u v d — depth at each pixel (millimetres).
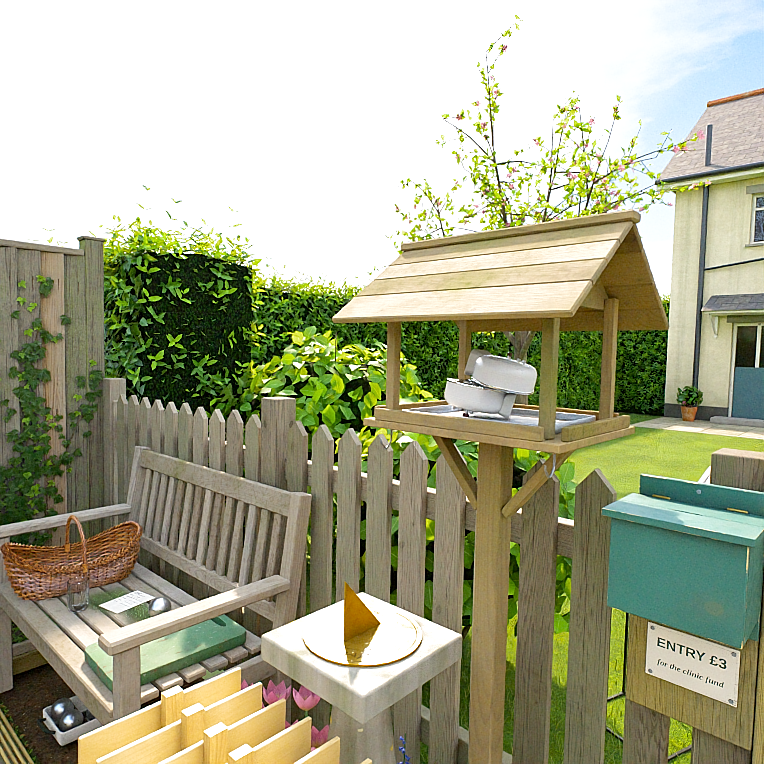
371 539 1630
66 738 1866
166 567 2502
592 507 1185
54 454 2737
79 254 2758
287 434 1930
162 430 2514
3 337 2554
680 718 1033
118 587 2092
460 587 1434
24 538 2648
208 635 1688
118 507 2422
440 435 961
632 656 1088
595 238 880
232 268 3519
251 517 1903
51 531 2749
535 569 1277
